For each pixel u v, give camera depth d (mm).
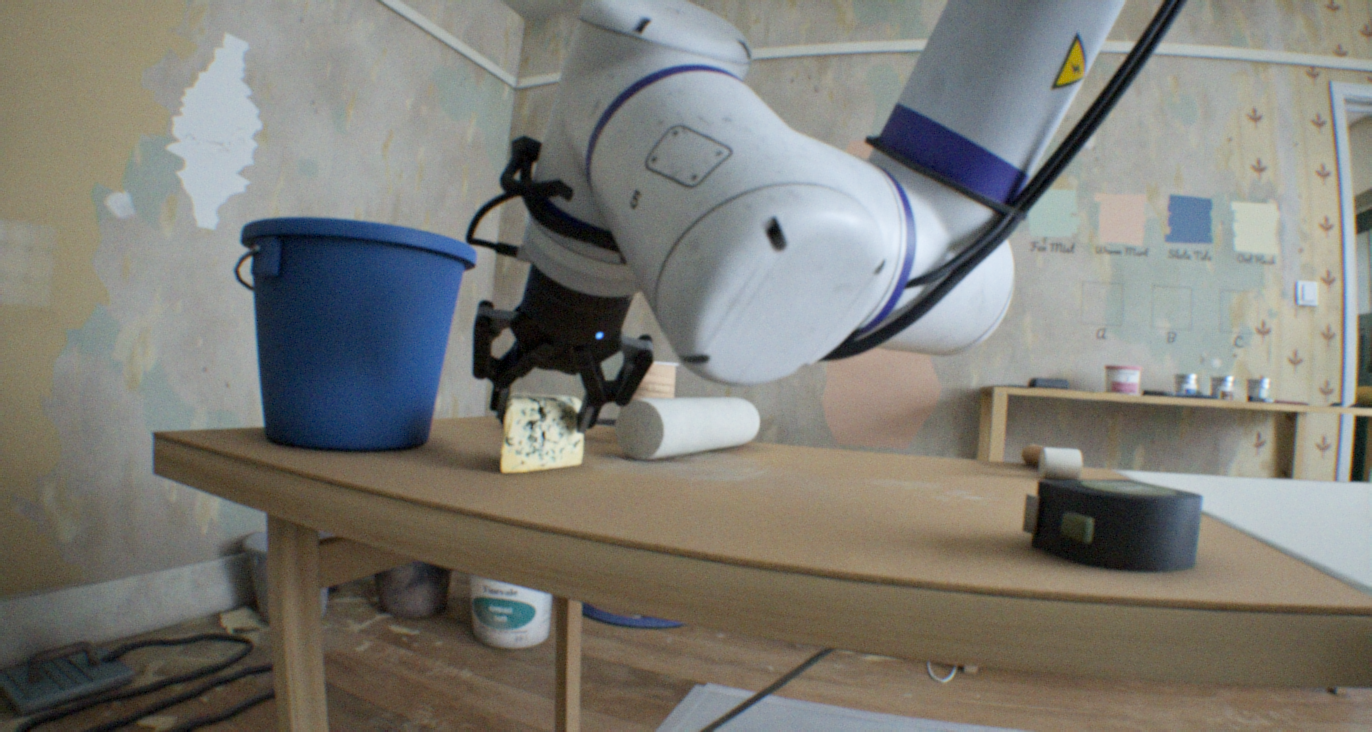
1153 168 2077
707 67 305
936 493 530
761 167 247
